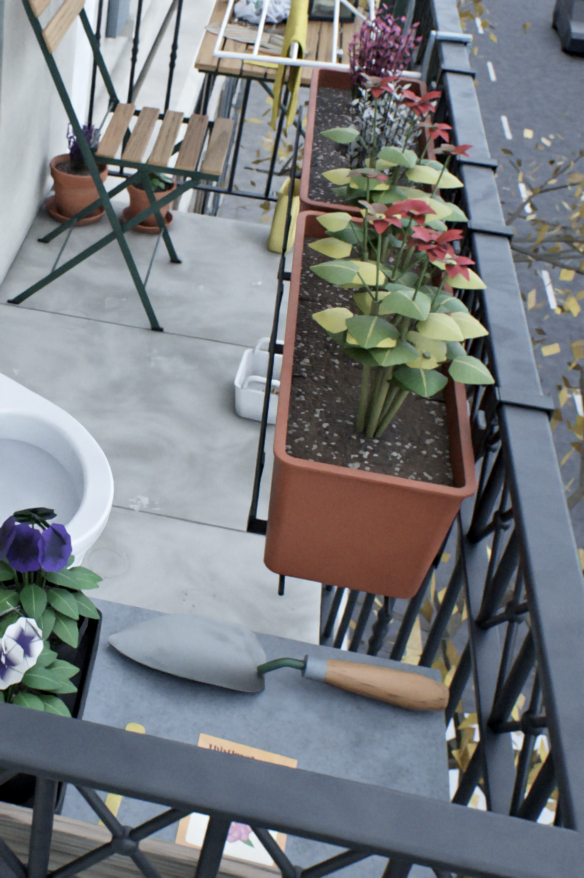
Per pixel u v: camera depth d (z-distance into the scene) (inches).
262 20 81.42
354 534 41.43
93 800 28.27
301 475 40.27
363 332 38.36
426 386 38.81
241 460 100.06
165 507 94.40
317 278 52.32
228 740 37.38
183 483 97.03
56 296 120.27
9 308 117.74
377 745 37.61
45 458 79.12
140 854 29.24
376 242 47.05
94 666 39.52
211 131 117.34
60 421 76.97
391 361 37.96
